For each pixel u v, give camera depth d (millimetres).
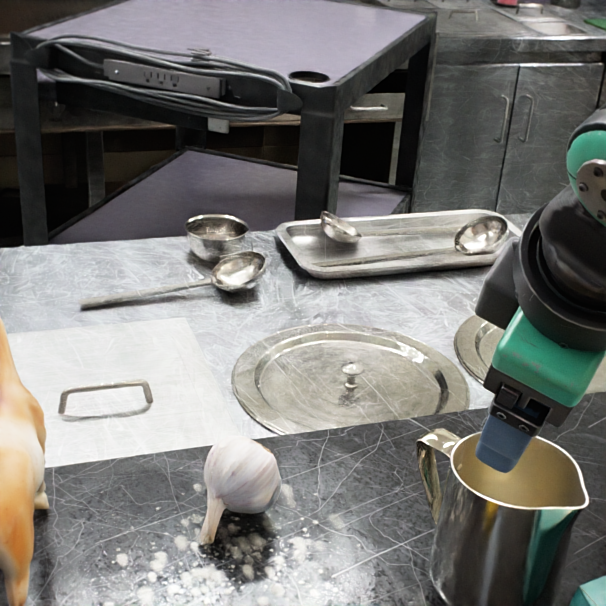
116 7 1908
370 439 776
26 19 2581
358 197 2205
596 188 296
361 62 1687
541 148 3109
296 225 1456
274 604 616
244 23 1874
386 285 1355
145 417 1028
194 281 1290
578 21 3170
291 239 1408
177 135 2343
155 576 629
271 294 1306
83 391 1017
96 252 1374
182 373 1107
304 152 1575
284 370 1150
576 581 655
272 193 2186
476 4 3240
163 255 1382
